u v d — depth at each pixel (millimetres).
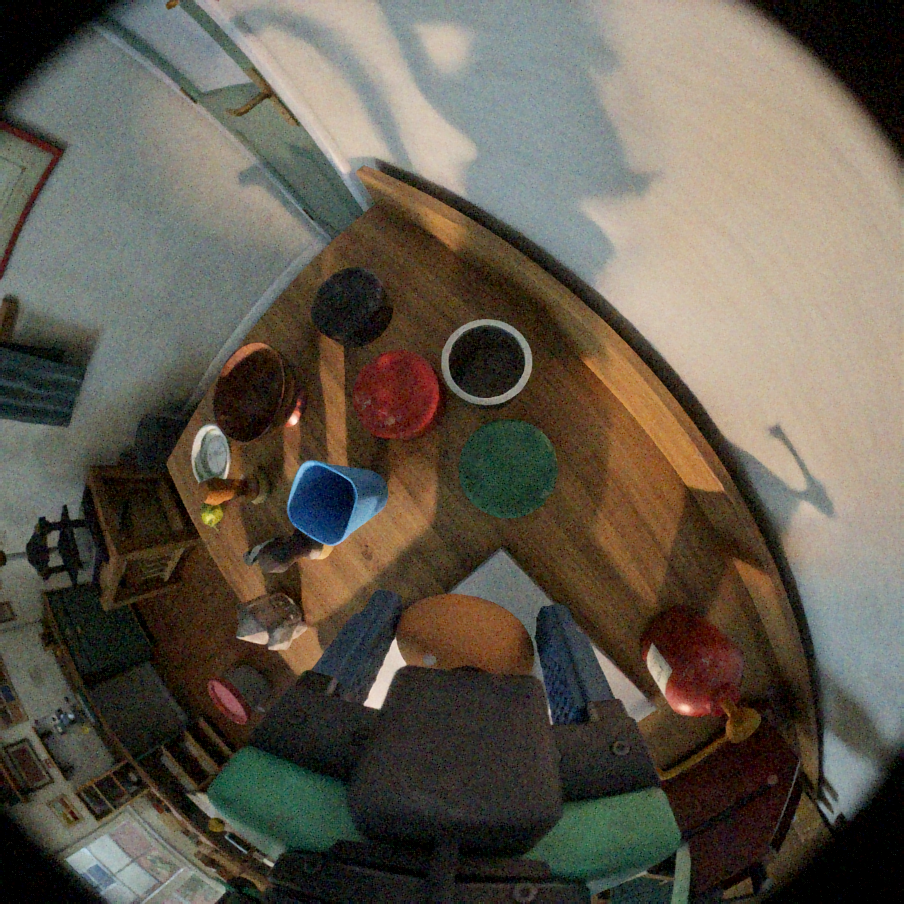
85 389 824
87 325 666
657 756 246
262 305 1353
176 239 751
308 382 368
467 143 171
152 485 1421
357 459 351
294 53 114
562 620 97
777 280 73
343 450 355
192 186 624
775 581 175
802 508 133
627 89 54
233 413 334
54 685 789
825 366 70
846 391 61
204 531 417
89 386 837
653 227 123
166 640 1704
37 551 614
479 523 319
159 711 1546
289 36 86
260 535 386
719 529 243
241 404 344
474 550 320
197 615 1558
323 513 297
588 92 69
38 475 754
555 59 58
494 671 90
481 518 319
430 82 118
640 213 122
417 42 80
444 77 108
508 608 292
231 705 1216
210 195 709
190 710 1707
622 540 283
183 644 1633
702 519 260
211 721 1610
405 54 95
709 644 176
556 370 301
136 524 1264
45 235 283
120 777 703
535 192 178
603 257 186
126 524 1315
